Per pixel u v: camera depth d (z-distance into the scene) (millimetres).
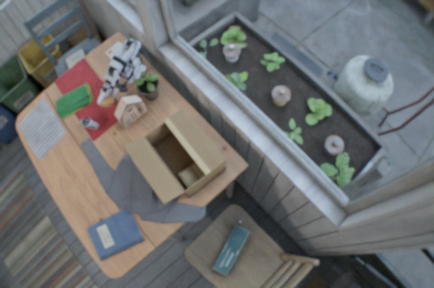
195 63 1335
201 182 1177
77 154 1309
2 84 1972
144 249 1176
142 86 1330
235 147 1489
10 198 1972
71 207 1229
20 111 2008
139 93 1314
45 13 1510
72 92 1394
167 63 1422
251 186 1796
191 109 1377
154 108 1380
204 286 1807
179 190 1119
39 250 1850
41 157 1303
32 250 1847
